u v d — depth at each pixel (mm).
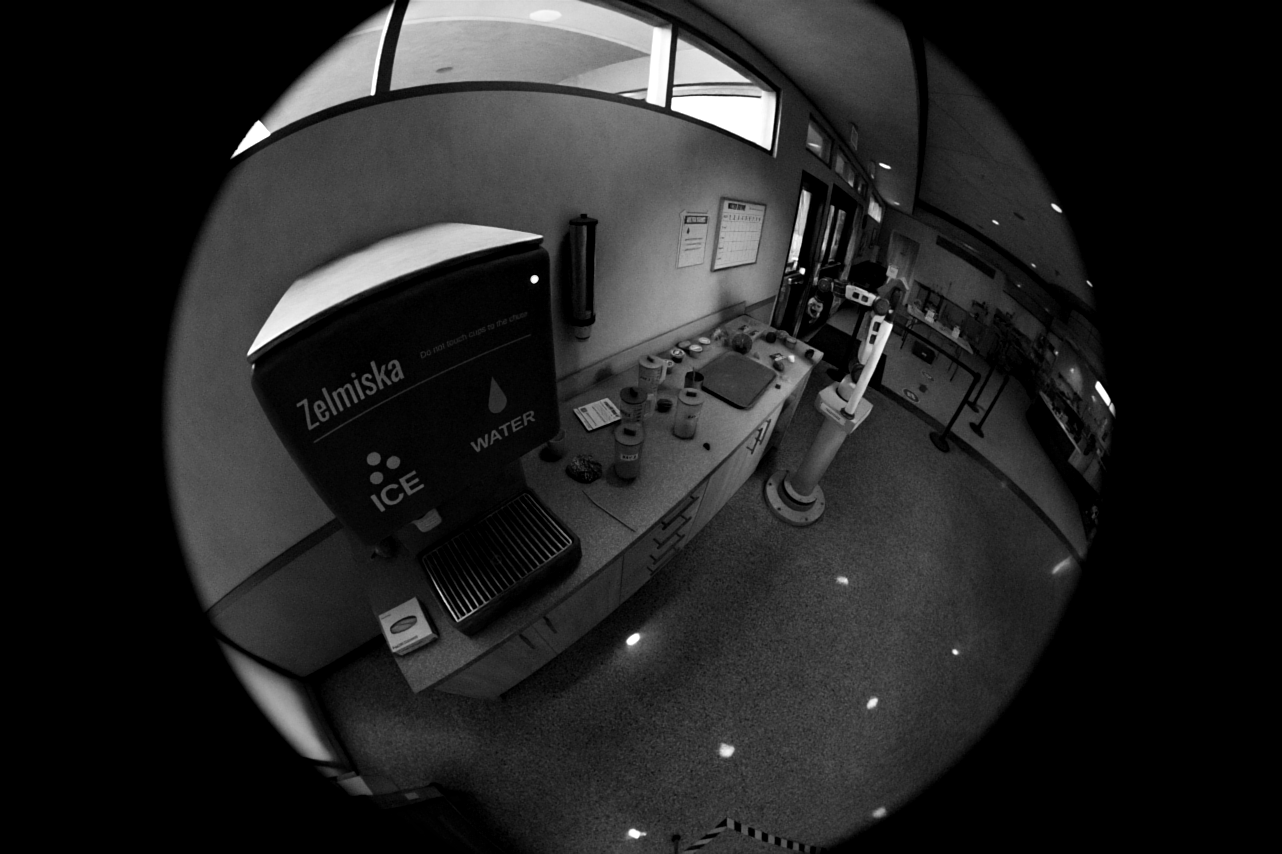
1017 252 3056
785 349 1954
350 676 900
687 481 1136
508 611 740
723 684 1257
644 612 1578
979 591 1358
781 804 631
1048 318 3927
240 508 435
